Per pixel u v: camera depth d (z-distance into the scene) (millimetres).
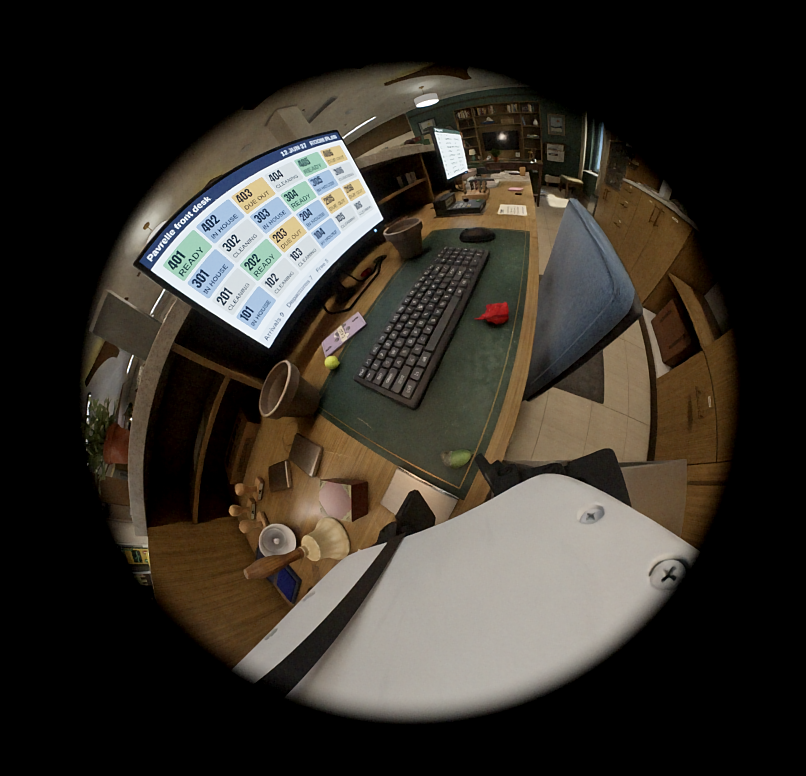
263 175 101
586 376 740
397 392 251
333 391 328
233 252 149
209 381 331
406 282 377
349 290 442
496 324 256
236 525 298
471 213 448
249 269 188
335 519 232
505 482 61
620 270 77
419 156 390
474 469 198
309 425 322
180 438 256
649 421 467
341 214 274
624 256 612
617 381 641
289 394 241
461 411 230
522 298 255
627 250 546
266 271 216
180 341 172
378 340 297
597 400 675
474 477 194
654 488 101
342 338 370
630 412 554
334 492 205
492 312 234
